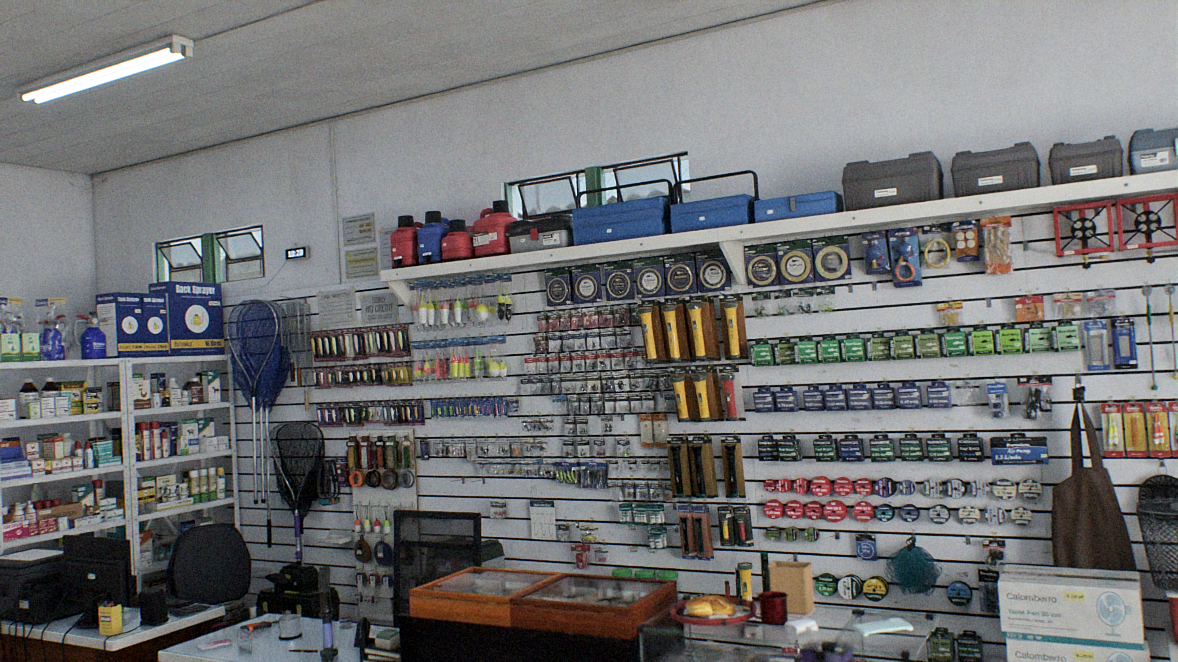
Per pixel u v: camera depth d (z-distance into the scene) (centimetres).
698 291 453.9
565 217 463.7
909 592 396.2
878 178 386.5
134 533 542.0
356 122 564.2
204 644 382.7
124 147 615.3
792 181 433.3
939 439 391.3
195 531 521.7
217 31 419.3
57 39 417.3
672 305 446.1
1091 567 357.8
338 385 563.9
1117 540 353.8
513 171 508.8
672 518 460.4
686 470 447.5
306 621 414.6
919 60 406.0
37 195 655.0
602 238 449.4
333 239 573.2
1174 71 360.2
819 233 425.2
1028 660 341.6
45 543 643.0
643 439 465.6
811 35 429.1
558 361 489.6
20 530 487.9
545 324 492.5
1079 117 376.0
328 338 564.2
